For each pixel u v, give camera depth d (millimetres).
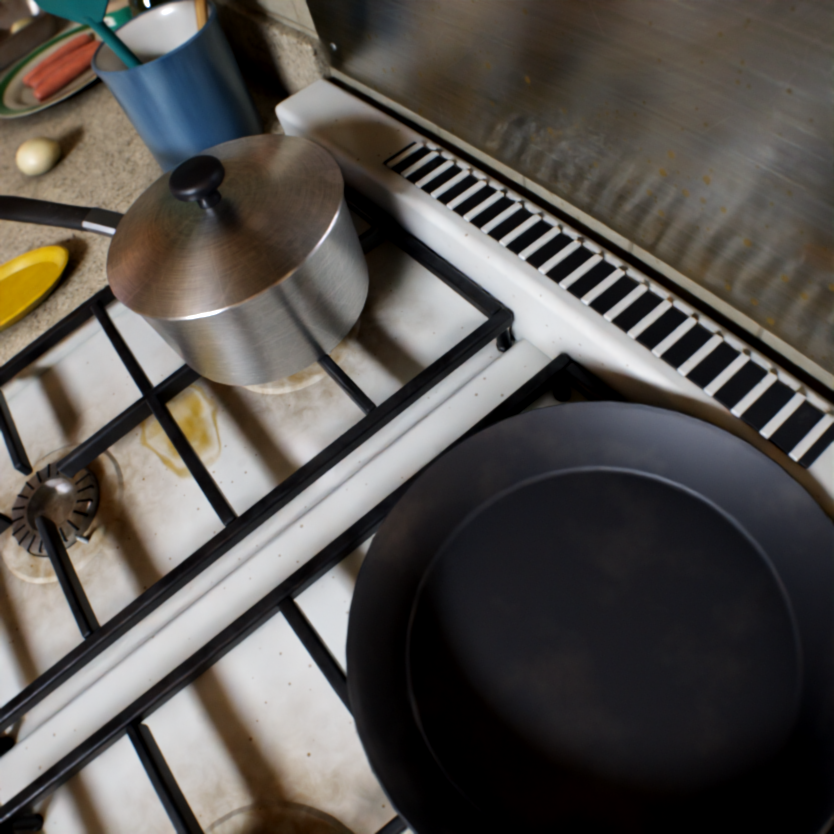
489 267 463
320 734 394
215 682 424
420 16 443
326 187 436
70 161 795
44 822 395
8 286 676
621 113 353
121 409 567
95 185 748
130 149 772
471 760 327
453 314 540
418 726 340
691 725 313
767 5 237
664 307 397
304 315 444
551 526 383
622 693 329
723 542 356
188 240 423
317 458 448
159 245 429
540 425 376
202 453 523
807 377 374
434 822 286
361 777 376
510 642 355
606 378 427
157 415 499
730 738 305
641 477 386
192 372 522
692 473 368
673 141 335
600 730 322
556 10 337
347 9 517
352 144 556
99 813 392
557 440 384
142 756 367
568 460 394
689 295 420
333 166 450
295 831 364
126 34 636
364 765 379
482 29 399
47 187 776
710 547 356
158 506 506
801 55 241
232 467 510
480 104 462
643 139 353
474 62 432
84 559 493
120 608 467
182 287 411
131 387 578
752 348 376
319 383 533
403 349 533
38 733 414
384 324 550
